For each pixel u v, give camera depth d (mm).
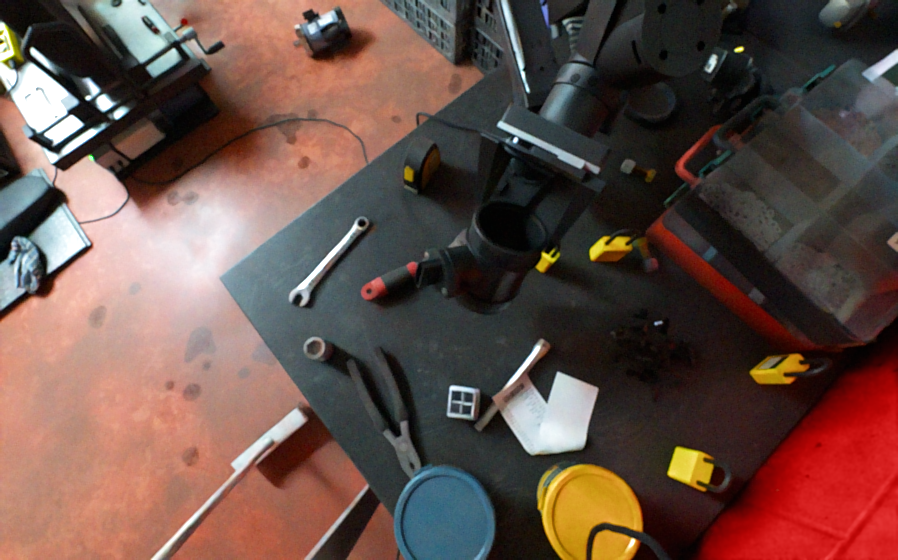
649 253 544
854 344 457
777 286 451
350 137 1644
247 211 1562
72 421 1353
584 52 305
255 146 1649
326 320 549
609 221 576
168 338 1426
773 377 475
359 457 497
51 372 1405
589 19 283
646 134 616
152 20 1496
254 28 1839
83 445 1329
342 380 525
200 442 1320
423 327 541
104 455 1317
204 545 1230
